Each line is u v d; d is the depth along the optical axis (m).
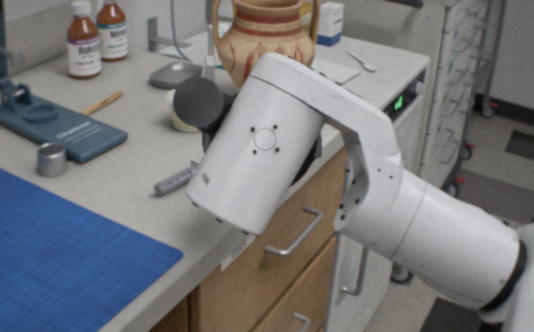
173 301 0.618
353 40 1.481
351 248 1.260
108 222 0.683
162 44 1.473
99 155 0.819
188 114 0.405
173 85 1.013
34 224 0.671
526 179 2.615
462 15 1.651
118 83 1.041
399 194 0.416
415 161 1.735
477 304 0.434
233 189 0.407
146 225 0.685
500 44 3.032
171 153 0.832
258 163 0.406
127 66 1.114
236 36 0.880
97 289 0.584
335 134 0.906
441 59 1.582
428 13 1.522
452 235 0.418
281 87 0.405
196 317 0.737
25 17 1.057
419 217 0.416
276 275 0.919
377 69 1.311
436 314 1.850
